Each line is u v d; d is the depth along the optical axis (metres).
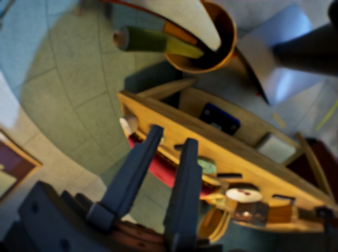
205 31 0.159
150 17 0.295
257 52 0.256
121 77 0.408
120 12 0.176
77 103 0.259
